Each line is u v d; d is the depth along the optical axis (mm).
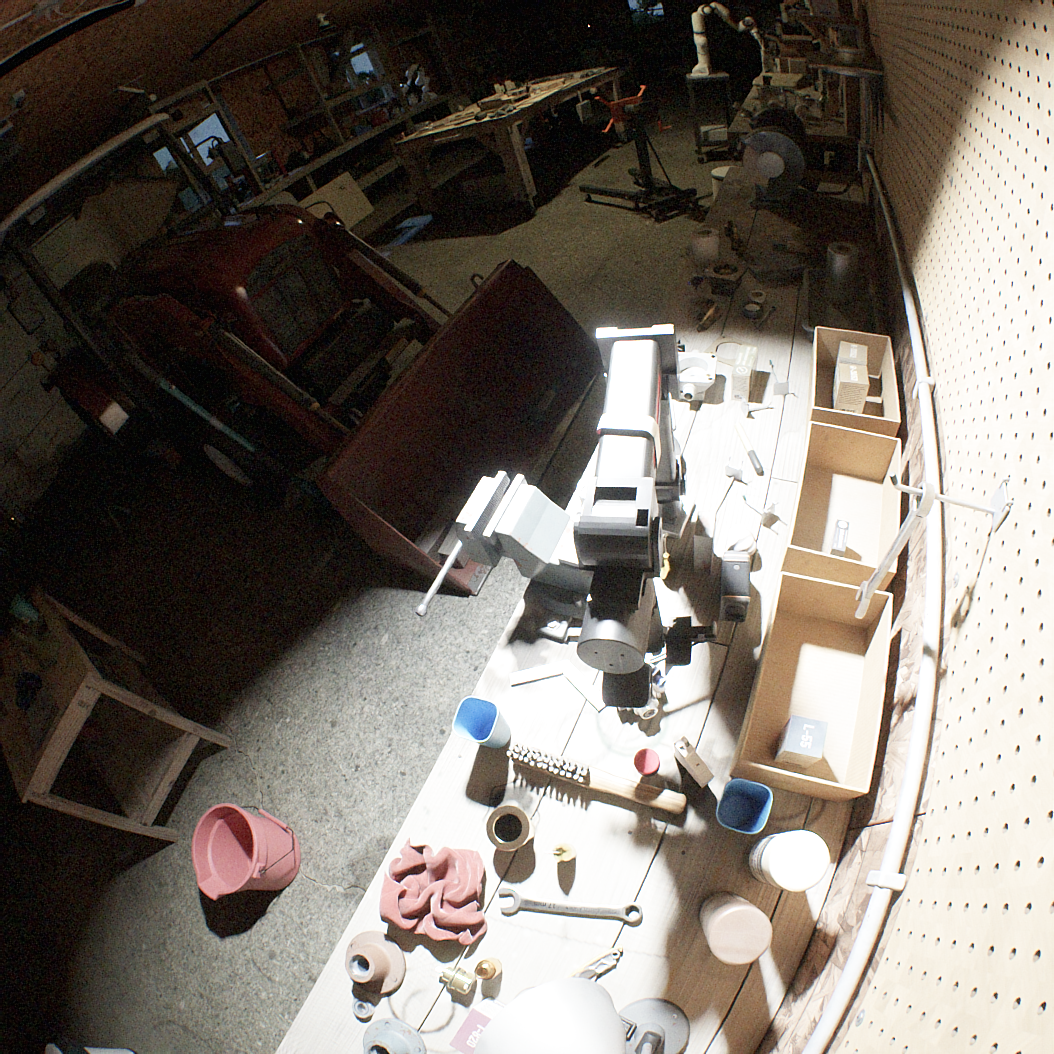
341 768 1590
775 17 4070
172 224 4686
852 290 1111
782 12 2606
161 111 3786
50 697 1189
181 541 2677
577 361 2457
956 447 446
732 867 551
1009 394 312
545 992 364
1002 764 213
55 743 1117
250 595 2225
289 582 2199
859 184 1591
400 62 6621
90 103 1935
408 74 6012
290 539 2374
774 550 813
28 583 3153
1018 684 227
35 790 1036
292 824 1497
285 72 5072
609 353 547
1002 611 278
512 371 2565
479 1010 463
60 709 1157
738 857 557
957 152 385
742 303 1252
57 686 1223
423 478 2184
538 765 673
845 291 1110
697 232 1351
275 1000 1099
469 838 673
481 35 7929
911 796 351
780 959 453
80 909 1372
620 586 439
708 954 488
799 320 1151
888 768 480
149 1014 1047
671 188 3414
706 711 693
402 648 1825
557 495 2057
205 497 2871
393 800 1478
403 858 648
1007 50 165
